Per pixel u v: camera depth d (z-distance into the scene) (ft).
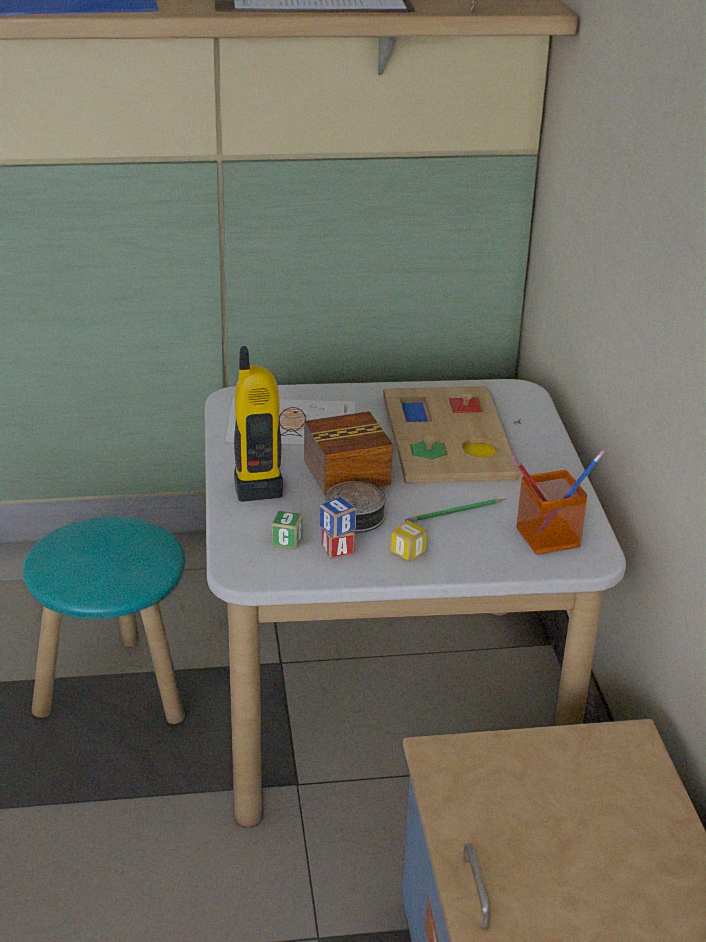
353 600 6.023
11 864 6.606
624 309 6.597
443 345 8.502
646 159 6.191
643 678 6.591
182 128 7.534
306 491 6.667
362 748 7.361
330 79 7.500
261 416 6.353
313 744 7.378
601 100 6.785
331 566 6.134
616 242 6.666
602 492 7.088
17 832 6.783
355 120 7.645
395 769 7.231
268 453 6.471
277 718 7.547
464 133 7.774
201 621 8.271
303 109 7.570
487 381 7.709
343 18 6.889
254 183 7.763
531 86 7.679
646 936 5.026
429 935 5.696
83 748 7.304
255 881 6.555
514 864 5.306
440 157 7.842
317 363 8.448
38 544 7.312
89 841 6.745
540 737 5.926
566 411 7.672
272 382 6.288
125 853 6.684
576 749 5.867
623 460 6.725
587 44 6.963
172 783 7.099
